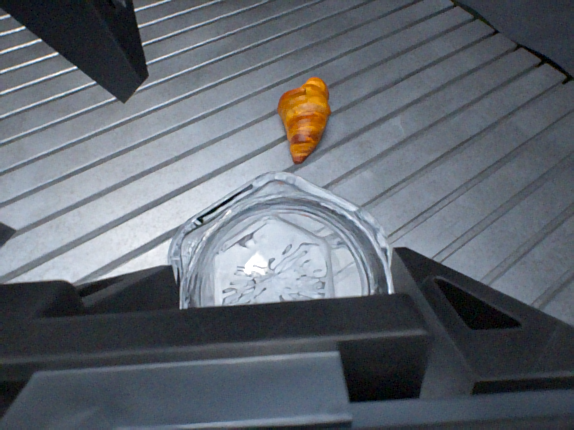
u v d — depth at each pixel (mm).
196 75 483
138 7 562
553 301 334
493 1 553
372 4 587
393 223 373
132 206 374
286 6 576
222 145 421
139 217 367
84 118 436
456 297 80
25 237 352
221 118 443
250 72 502
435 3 594
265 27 544
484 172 427
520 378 56
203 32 533
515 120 457
